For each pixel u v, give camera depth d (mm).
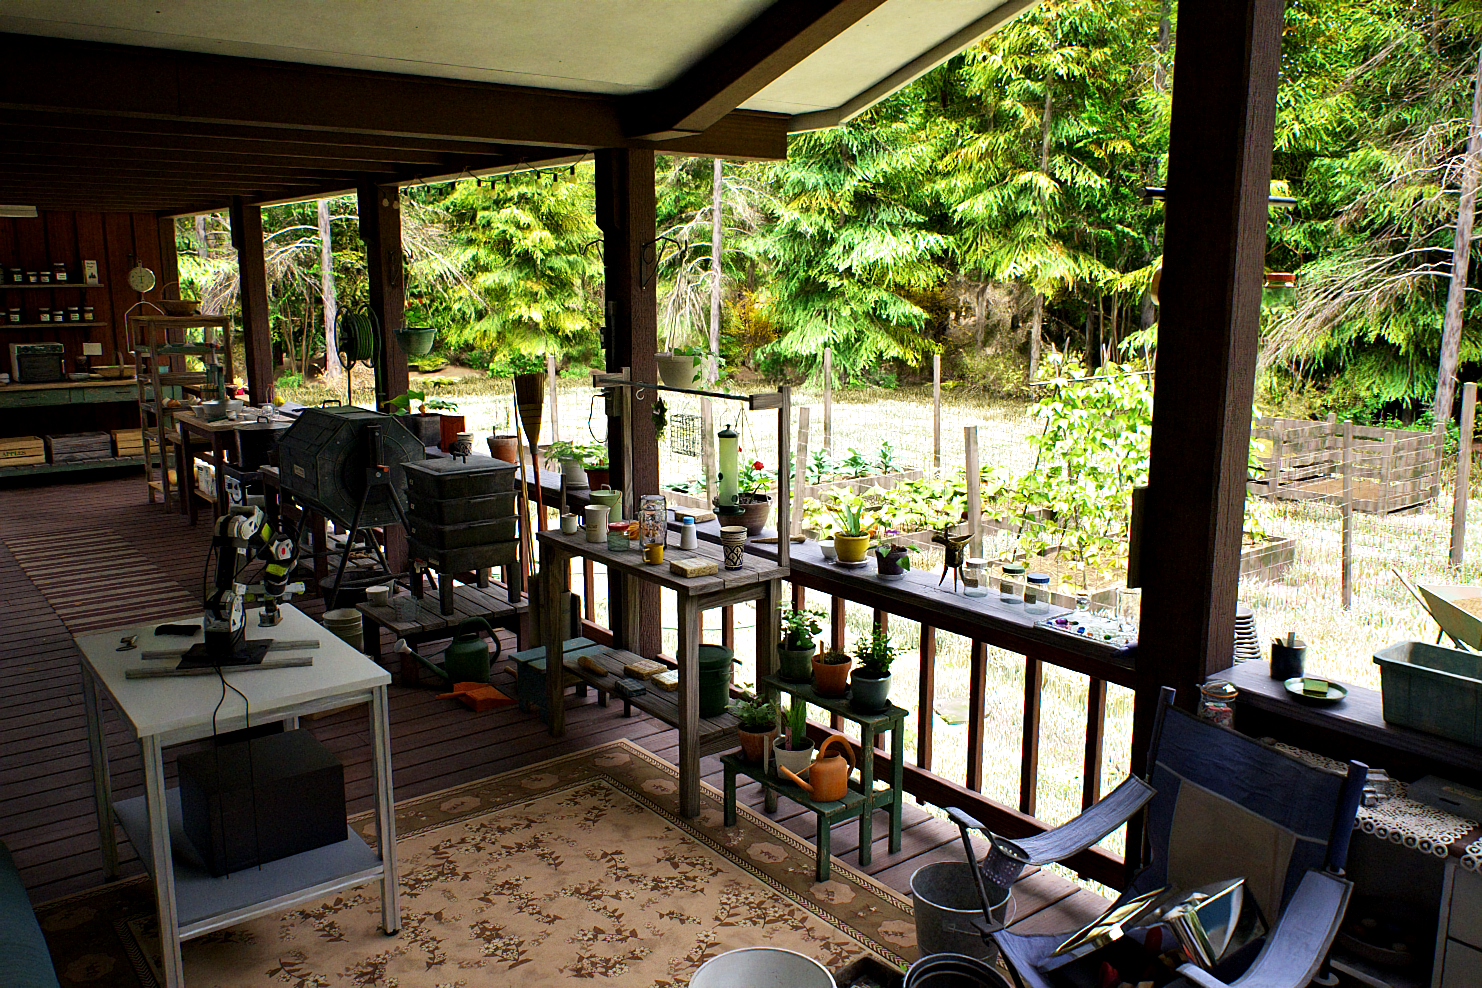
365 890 3437
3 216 9431
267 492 7109
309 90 3841
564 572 5048
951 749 6731
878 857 3641
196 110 3646
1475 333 19823
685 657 3784
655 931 3221
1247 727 2836
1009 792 6165
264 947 3148
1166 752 2596
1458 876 2261
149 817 2777
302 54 3636
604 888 3446
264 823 3120
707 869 3555
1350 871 2678
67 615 6189
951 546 3630
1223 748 2515
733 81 4028
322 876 3070
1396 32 17642
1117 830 5592
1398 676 2534
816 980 2462
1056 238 25110
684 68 4188
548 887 3452
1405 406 21487
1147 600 2967
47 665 5425
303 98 3834
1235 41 2625
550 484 5478
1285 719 2758
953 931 2858
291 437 5997
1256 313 2780
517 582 5442
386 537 6733
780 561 3945
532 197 28361
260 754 3289
